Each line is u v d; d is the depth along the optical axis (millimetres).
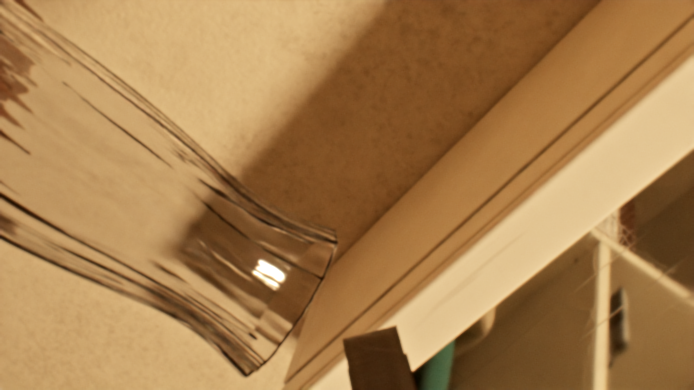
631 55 427
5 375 817
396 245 558
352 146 596
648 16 436
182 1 561
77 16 583
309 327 615
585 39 489
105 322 747
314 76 572
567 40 511
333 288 620
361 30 547
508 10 520
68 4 579
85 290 730
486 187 486
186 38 575
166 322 731
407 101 568
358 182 612
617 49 445
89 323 752
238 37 567
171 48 582
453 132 574
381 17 539
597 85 440
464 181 521
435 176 572
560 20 517
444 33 536
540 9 516
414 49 546
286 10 549
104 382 792
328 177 614
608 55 450
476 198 490
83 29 588
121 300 728
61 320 757
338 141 596
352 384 68
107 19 580
